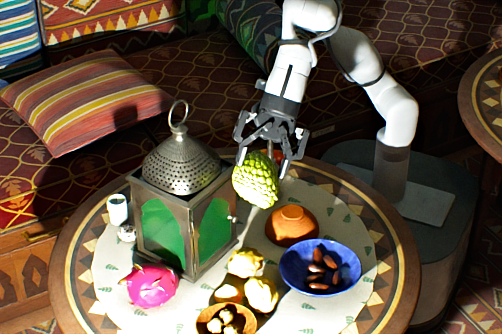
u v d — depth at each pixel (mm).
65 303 1779
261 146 2591
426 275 2252
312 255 1862
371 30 2906
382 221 1971
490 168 2423
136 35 2818
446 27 2924
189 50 2807
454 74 2860
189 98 2588
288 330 1716
